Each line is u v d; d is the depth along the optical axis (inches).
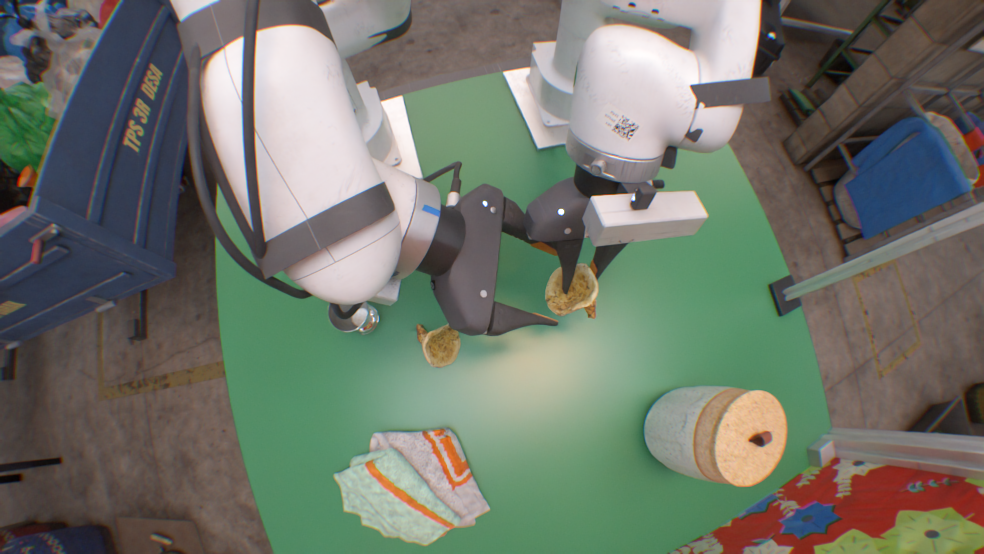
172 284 56.49
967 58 26.88
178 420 49.78
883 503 10.06
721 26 6.66
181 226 59.70
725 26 6.58
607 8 15.03
